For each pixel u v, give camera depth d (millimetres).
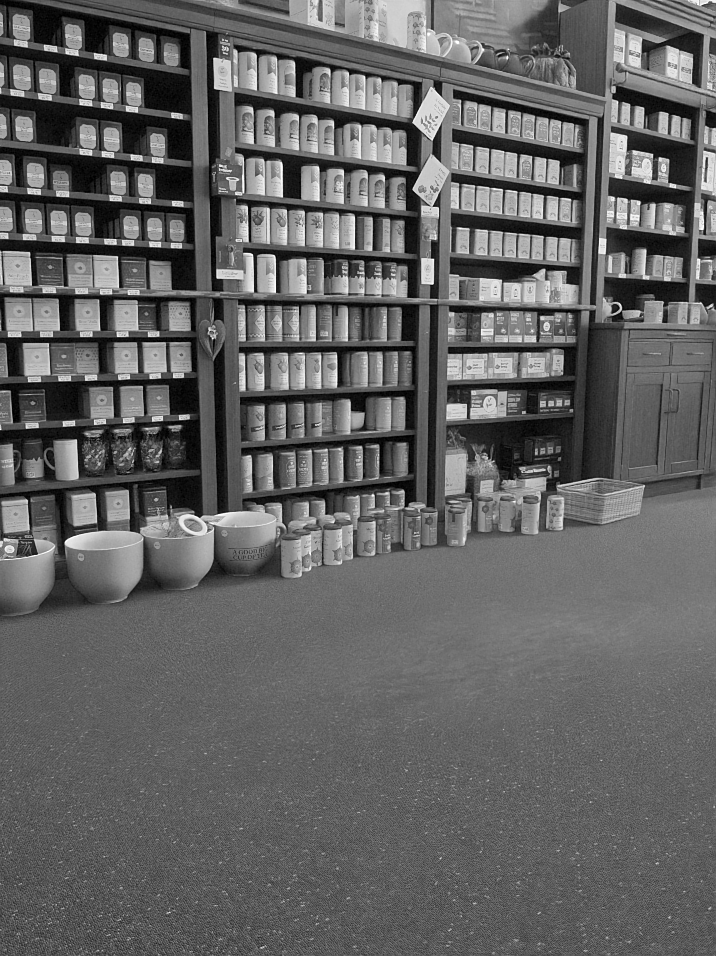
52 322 2495
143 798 1364
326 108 2881
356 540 3117
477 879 1161
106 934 1045
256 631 2150
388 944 1033
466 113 3226
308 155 2868
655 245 4273
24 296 2558
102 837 1254
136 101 2532
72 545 2416
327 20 2829
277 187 2838
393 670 1902
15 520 2512
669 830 1276
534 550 2978
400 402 3266
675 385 3905
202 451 2793
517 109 3688
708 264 4227
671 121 3915
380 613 2295
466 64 3111
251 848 1231
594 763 1483
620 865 1190
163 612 2293
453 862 1200
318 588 2521
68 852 1215
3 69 2312
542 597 2440
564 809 1337
